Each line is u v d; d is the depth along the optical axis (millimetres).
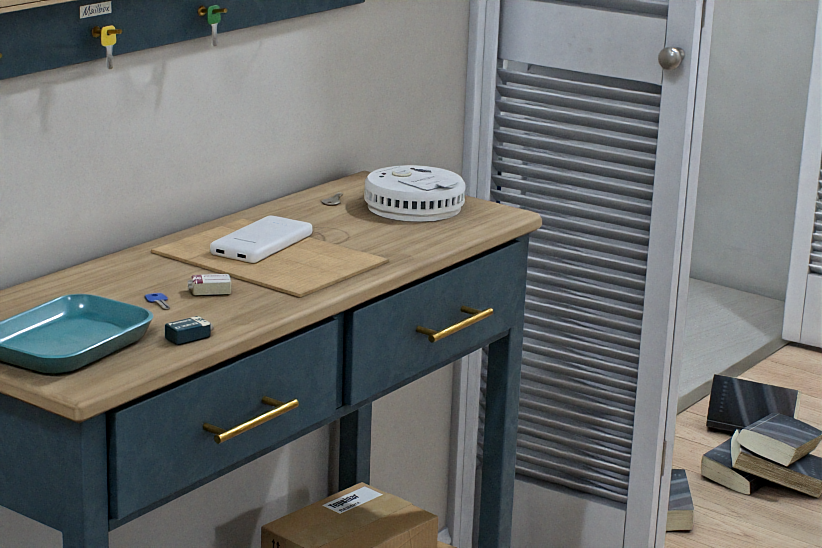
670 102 2693
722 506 3368
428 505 2953
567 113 2791
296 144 2454
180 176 2277
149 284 2077
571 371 2918
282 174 2444
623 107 2739
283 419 2028
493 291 2338
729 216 4484
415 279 2180
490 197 2907
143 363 1851
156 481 1871
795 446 3359
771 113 4345
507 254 2345
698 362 4049
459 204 2365
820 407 3830
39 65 2025
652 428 2862
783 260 4424
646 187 2813
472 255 2274
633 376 2877
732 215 4479
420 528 2453
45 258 2117
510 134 2853
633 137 2808
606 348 2869
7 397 1841
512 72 2821
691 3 2633
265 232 2209
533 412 3084
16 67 1998
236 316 1989
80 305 1963
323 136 2499
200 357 1884
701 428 3704
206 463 1932
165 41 2182
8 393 1807
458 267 2258
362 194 2446
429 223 2334
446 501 2997
